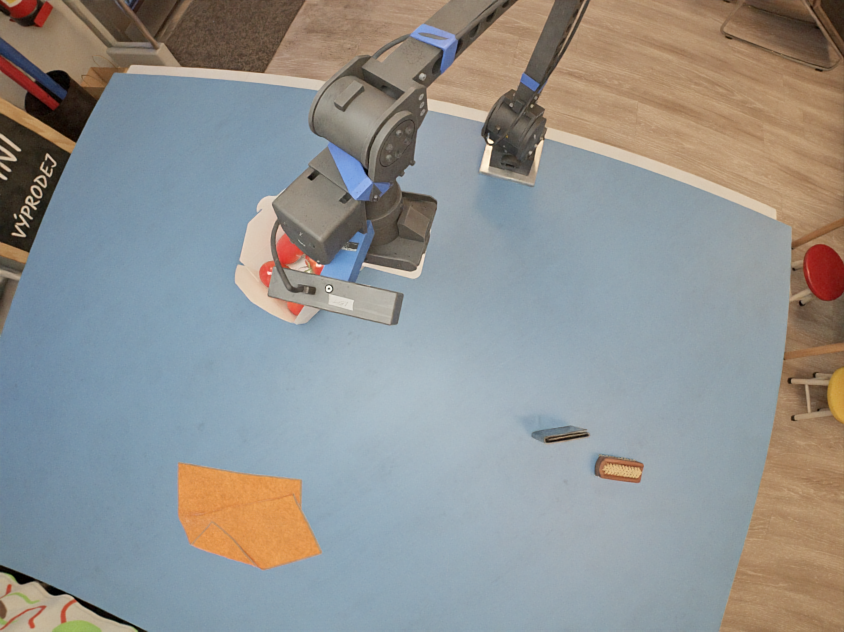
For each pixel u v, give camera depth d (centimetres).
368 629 75.8
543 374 84.3
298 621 76.4
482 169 91.1
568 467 80.8
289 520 79.9
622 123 178.2
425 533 79.5
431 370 85.2
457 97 182.6
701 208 89.5
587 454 81.1
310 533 79.8
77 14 143.8
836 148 174.1
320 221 37.0
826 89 180.8
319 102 33.0
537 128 73.3
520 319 86.4
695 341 84.2
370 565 78.5
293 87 98.5
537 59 64.0
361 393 84.9
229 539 79.5
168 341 88.1
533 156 84.2
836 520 142.1
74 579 78.3
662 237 88.5
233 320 88.4
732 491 77.8
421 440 82.9
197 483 82.1
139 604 77.1
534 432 81.1
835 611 135.9
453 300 87.6
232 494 81.6
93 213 95.0
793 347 157.1
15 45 133.8
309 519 80.6
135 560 79.1
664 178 91.0
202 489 81.9
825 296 134.0
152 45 158.3
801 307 160.1
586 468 80.6
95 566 78.8
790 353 151.0
